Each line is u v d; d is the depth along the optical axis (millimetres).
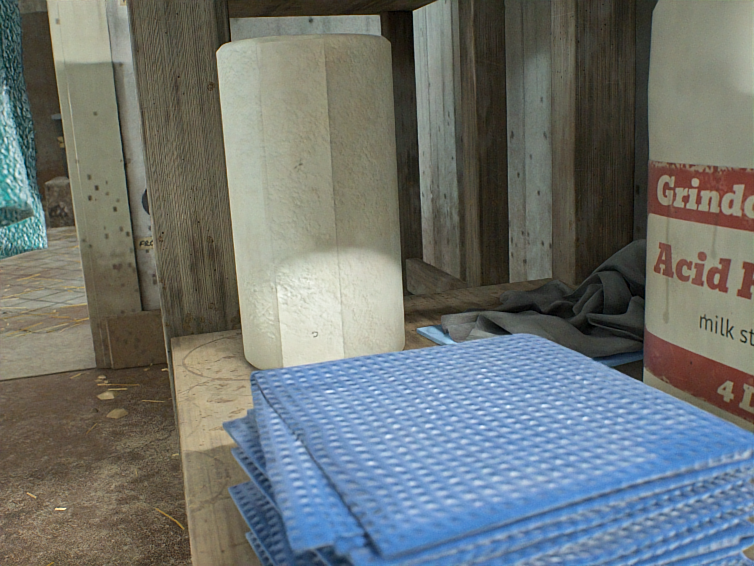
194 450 414
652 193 412
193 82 601
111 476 942
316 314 506
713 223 366
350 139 489
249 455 274
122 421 1119
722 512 235
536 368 312
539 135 962
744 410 361
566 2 692
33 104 4833
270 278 509
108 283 1341
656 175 406
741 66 342
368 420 269
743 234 348
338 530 200
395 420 268
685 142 378
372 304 520
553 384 293
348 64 480
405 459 237
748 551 292
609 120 715
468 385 297
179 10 587
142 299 1372
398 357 334
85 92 1268
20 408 1191
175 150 607
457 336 575
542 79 938
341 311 509
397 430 259
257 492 310
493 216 853
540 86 945
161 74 593
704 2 357
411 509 206
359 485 221
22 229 352
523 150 1010
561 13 703
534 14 937
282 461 243
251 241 512
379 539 192
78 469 966
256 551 305
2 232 341
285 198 490
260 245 507
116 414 1136
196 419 457
